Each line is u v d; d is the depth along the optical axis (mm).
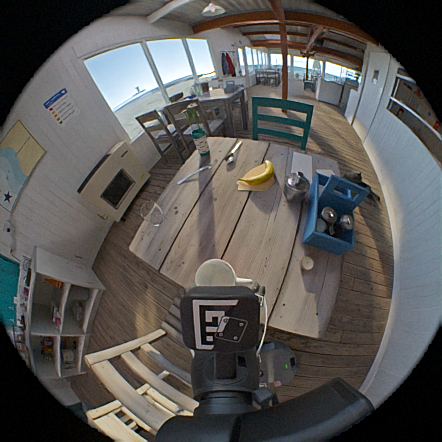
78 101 547
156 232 453
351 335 574
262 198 434
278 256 345
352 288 764
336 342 604
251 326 73
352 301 715
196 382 58
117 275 1239
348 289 785
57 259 810
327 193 278
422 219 349
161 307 1022
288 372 504
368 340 470
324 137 1673
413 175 437
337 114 2158
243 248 374
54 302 622
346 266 865
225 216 429
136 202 1688
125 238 1446
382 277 683
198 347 70
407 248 521
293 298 286
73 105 523
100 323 981
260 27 1312
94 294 1044
